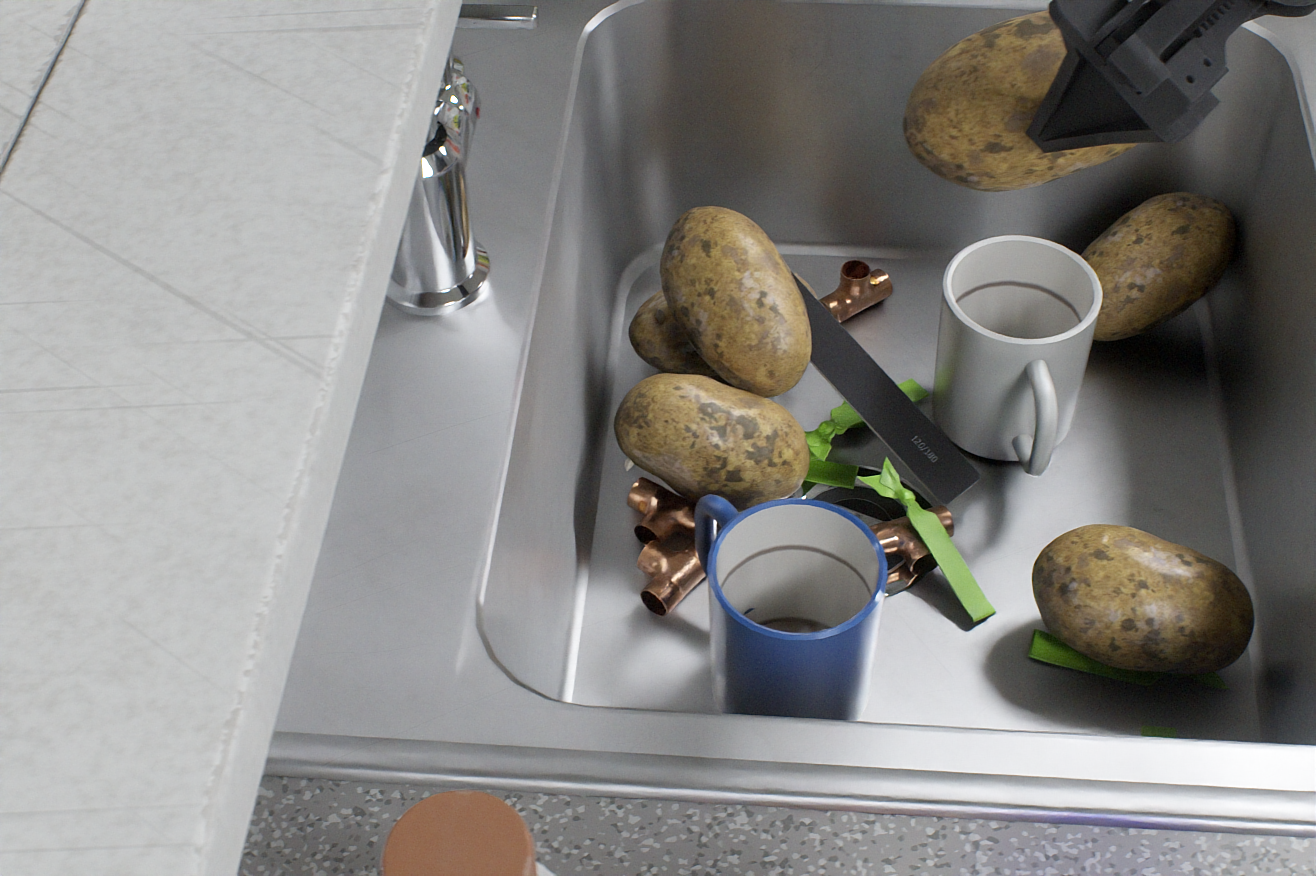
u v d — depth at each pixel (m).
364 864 0.672
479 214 0.901
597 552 0.981
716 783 0.686
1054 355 0.952
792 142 1.081
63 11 0.613
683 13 1.028
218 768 0.419
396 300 0.855
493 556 0.769
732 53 1.043
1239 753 0.692
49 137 0.570
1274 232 0.974
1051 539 0.980
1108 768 0.689
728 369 0.969
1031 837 0.673
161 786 0.416
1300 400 0.906
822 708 0.870
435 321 0.853
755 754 0.696
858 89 1.052
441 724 0.708
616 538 0.987
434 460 0.797
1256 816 0.672
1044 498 0.999
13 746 0.424
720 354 0.966
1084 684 0.919
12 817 0.411
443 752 0.698
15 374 0.502
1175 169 1.069
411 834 0.423
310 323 0.513
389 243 0.558
